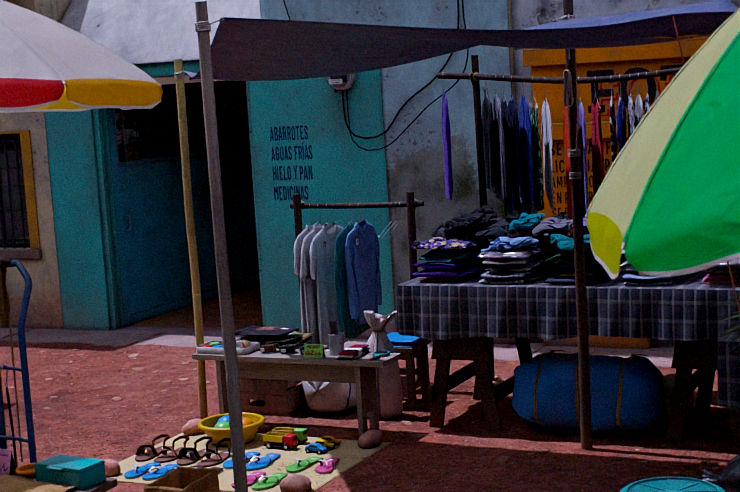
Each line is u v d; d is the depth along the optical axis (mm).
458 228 6928
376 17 9035
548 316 6505
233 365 4740
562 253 6631
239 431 4766
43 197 10462
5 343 10107
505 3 8635
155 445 6933
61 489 4118
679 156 2870
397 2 8954
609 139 8455
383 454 6527
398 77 9022
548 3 8596
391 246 9219
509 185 7516
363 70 5887
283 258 9618
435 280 6862
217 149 4656
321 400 7275
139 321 10701
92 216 10287
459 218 7061
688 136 2883
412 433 6873
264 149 9562
